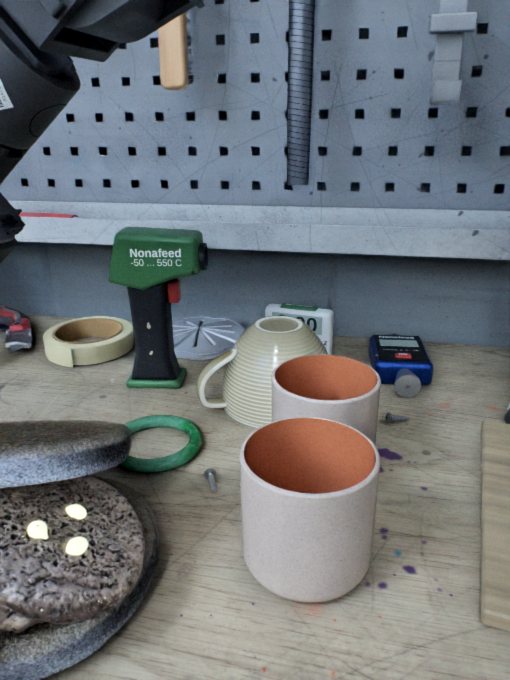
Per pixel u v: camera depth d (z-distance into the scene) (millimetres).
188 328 685
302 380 447
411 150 594
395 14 550
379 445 463
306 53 539
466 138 578
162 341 546
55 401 542
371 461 324
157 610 312
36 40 261
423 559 345
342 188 624
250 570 324
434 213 610
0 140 306
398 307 685
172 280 536
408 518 380
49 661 267
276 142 621
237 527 374
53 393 557
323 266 686
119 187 681
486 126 570
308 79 548
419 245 523
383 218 624
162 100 631
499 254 510
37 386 572
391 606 313
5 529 274
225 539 364
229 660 283
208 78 611
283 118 610
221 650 289
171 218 679
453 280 658
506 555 332
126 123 649
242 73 601
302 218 644
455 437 472
